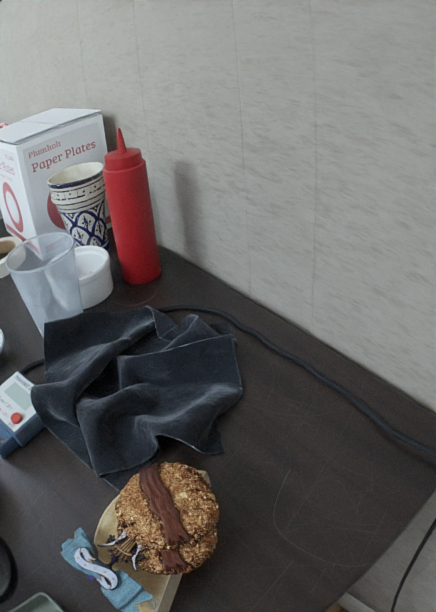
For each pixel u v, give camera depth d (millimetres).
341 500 326
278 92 389
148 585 252
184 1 408
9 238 706
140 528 262
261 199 486
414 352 405
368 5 260
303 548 295
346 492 332
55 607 249
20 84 973
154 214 695
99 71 627
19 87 988
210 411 388
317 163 400
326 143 378
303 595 261
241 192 507
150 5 453
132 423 397
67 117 624
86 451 382
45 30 718
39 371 473
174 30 449
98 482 357
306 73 352
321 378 432
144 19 477
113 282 606
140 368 435
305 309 513
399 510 308
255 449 378
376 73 297
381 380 460
